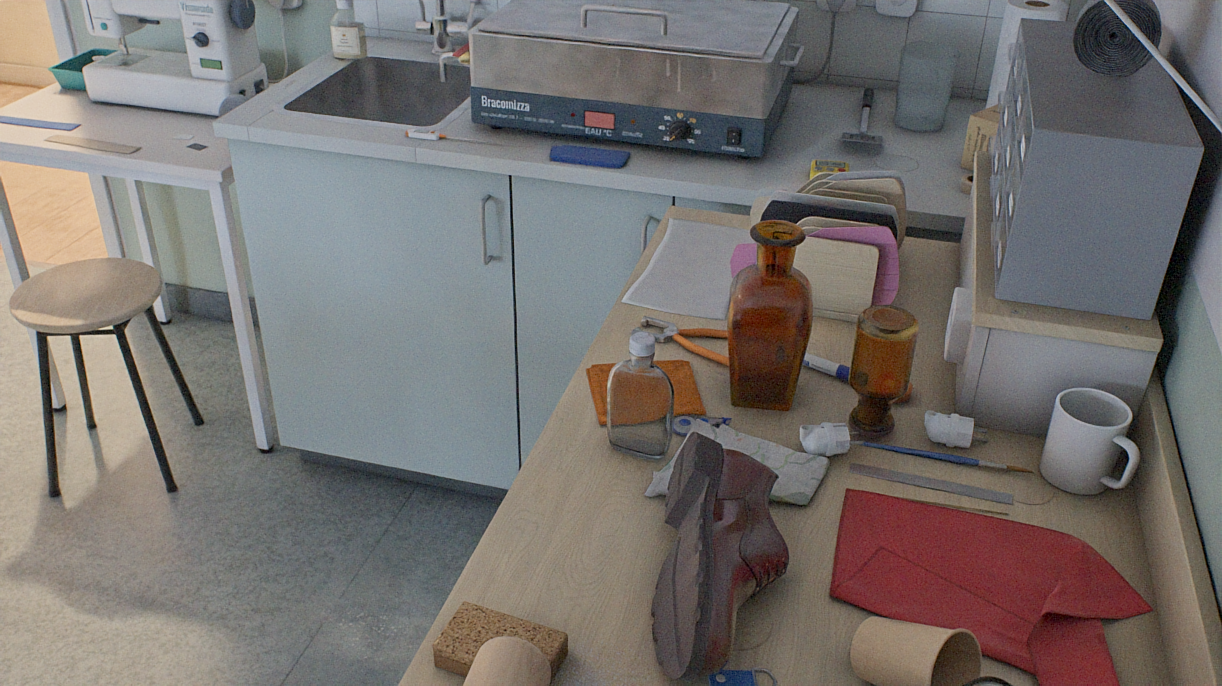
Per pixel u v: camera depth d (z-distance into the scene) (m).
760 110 1.952
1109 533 1.203
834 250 1.532
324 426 2.506
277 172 2.190
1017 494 1.257
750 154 1.997
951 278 1.694
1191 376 1.189
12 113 2.532
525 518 1.209
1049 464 1.266
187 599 2.280
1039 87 1.322
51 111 2.547
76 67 2.730
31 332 2.706
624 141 2.055
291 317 2.370
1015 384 1.324
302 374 2.444
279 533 2.454
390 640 2.194
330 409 2.474
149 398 2.887
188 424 2.793
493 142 2.067
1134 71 1.347
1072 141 1.198
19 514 2.495
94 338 3.132
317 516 2.504
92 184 3.102
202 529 2.462
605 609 1.096
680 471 1.190
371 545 2.426
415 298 2.254
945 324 1.576
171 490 2.562
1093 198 1.222
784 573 1.112
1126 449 1.199
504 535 1.186
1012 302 1.306
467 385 2.332
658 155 2.039
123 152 2.342
